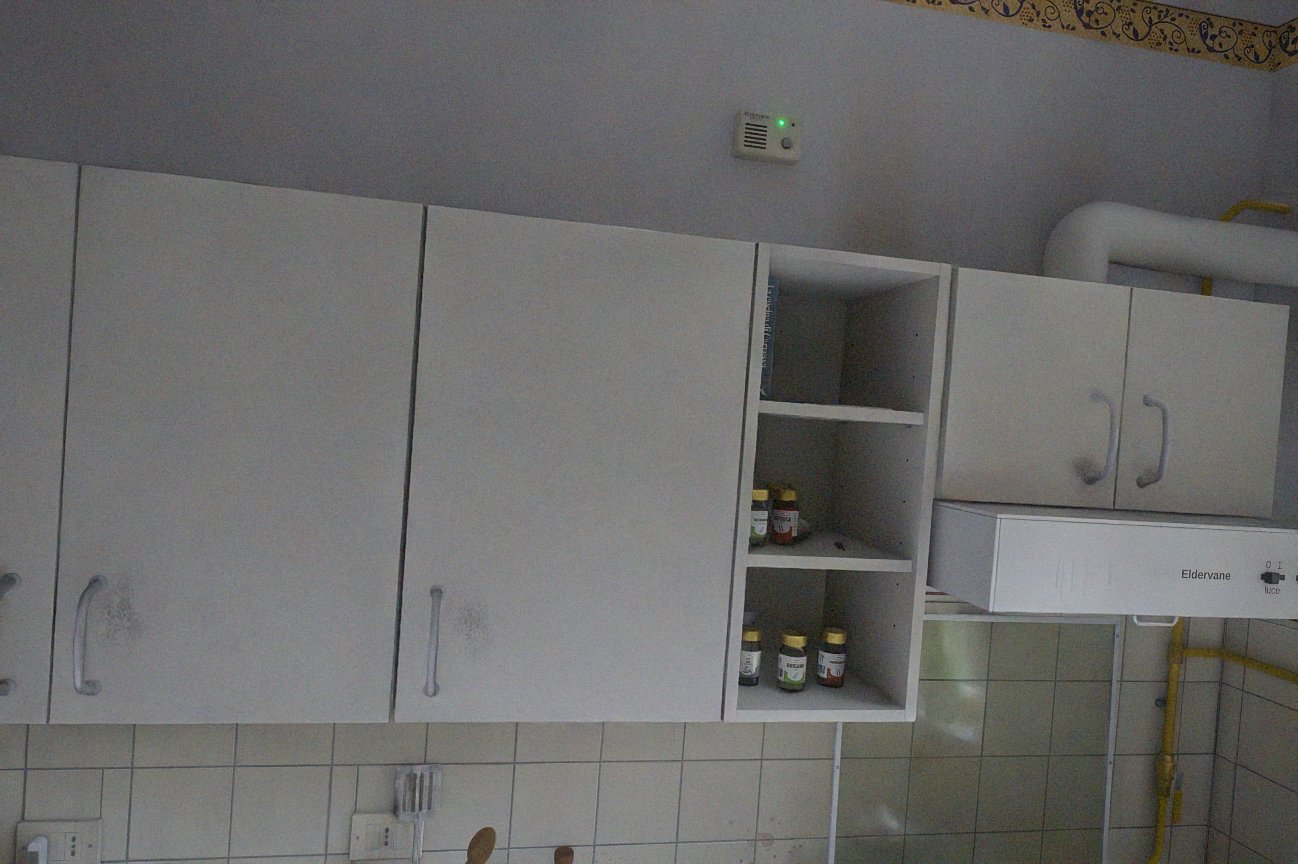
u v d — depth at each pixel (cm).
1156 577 112.0
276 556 102.8
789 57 148.9
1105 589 110.5
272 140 132.4
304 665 103.9
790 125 144.9
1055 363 123.4
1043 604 108.7
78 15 126.4
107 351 98.2
